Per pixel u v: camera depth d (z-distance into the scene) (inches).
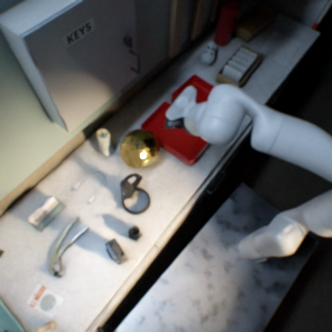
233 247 40.72
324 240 71.40
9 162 29.36
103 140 36.32
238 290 38.07
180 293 37.50
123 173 38.65
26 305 30.62
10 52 21.89
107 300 31.27
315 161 16.03
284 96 93.53
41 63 21.19
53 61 22.03
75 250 33.57
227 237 41.36
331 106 92.59
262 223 42.64
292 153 16.38
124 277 32.47
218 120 17.03
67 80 24.64
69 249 33.58
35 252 33.22
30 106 27.03
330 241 71.36
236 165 80.21
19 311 30.32
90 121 37.46
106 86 30.15
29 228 34.48
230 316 36.55
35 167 33.61
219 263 39.57
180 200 37.25
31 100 26.67
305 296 64.99
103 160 39.42
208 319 36.25
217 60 50.02
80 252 33.49
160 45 40.54
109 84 30.39
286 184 78.24
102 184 37.72
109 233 34.72
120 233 34.80
